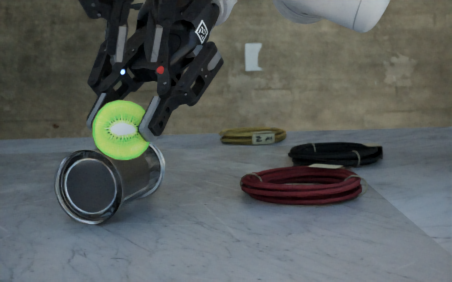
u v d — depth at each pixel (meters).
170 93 0.544
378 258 0.470
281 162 0.957
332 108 1.837
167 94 0.542
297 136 1.312
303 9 0.687
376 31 1.809
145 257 0.491
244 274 0.443
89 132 1.860
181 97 0.542
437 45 1.811
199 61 0.547
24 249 0.524
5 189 0.803
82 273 0.456
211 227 0.577
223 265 0.465
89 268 0.468
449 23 1.802
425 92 1.829
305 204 0.647
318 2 0.657
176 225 0.589
